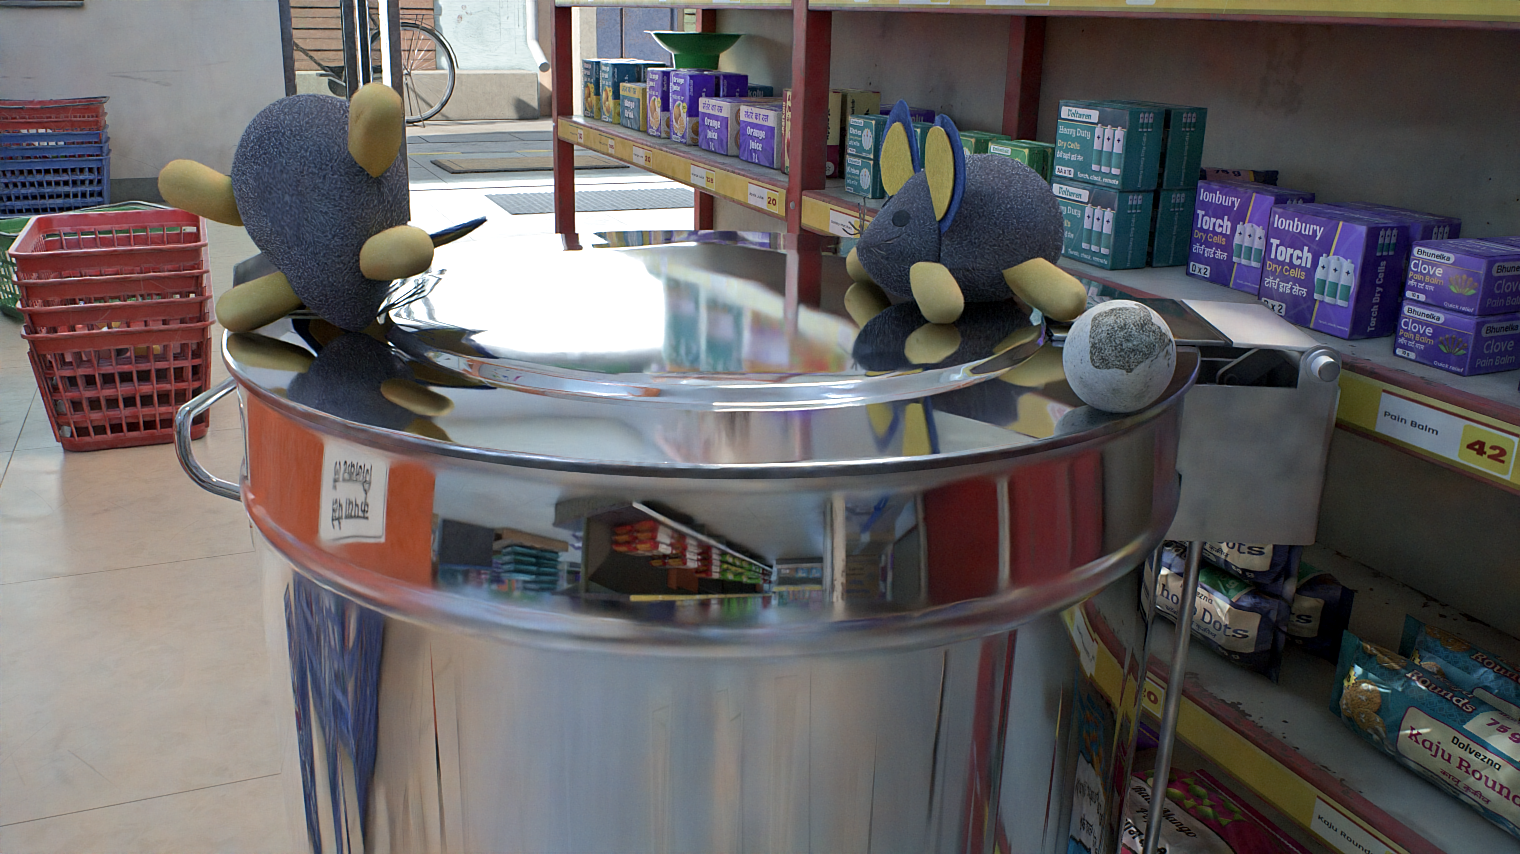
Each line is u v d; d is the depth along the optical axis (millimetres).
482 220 576
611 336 535
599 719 441
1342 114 931
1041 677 481
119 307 2108
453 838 477
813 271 679
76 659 1497
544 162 6344
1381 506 936
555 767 450
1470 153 838
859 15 1588
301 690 519
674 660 429
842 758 450
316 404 455
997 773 482
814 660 434
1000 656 464
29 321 2070
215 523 1903
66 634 1555
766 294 620
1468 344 605
